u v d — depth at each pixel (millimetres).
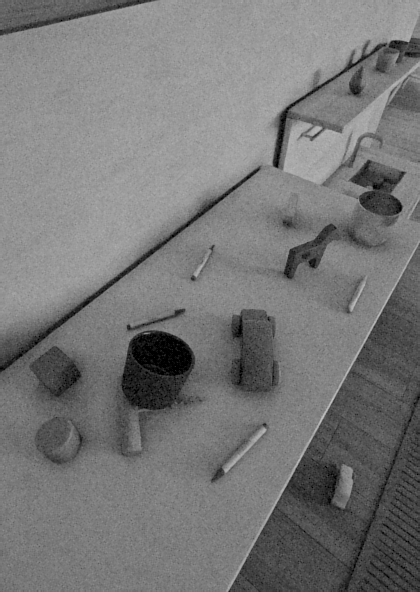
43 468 388
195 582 327
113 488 377
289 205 642
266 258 616
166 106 497
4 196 370
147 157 514
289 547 967
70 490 375
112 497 371
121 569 332
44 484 378
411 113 2891
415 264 1714
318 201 732
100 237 514
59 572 330
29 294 458
